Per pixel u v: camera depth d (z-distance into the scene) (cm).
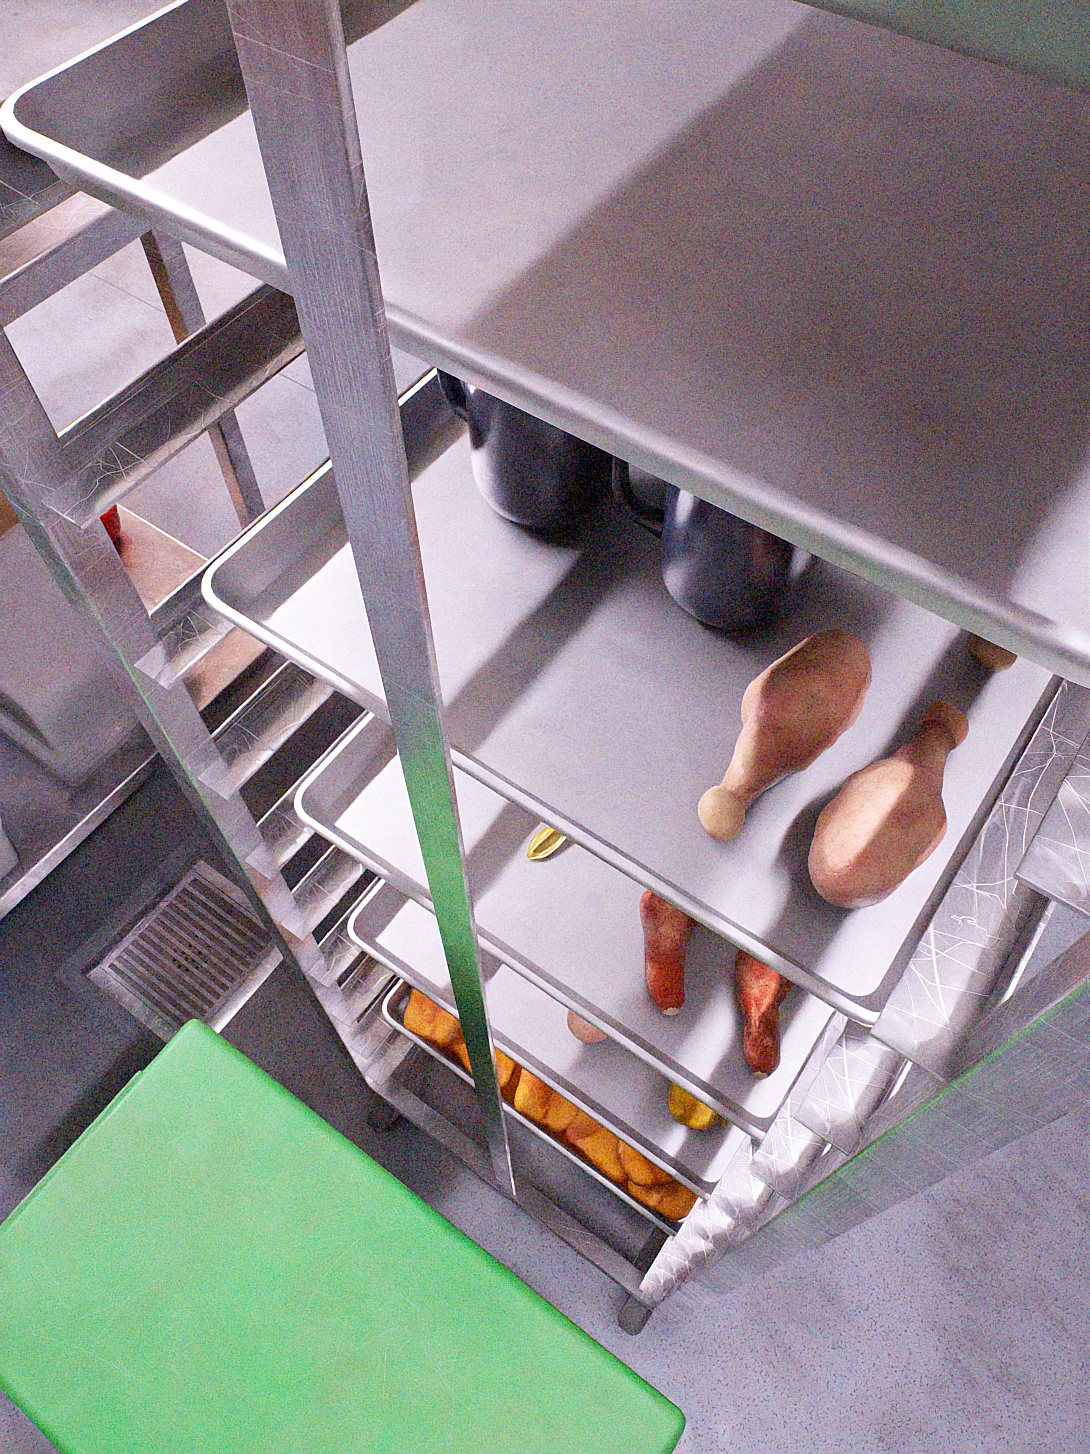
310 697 68.7
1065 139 37.4
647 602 57.2
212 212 35.5
